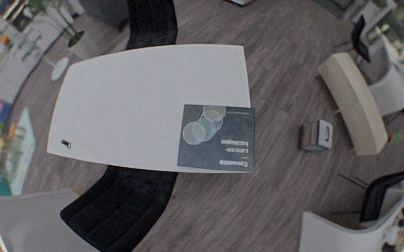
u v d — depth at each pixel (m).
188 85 0.550
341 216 1.020
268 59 1.461
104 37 1.624
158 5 0.809
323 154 1.203
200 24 1.602
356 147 1.038
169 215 1.100
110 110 0.531
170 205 1.122
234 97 0.537
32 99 1.430
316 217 0.891
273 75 1.408
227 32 1.561
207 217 1.097
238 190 1.150
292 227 1.043
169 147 0.496
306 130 1.262
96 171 1.181
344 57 0.995
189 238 1.047
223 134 0.453
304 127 1.263
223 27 1.585
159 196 0.708
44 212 0.558
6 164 1.115
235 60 0.579
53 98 1.402
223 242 1.035
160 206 0.658
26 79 1.551
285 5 1.808
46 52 1.699
